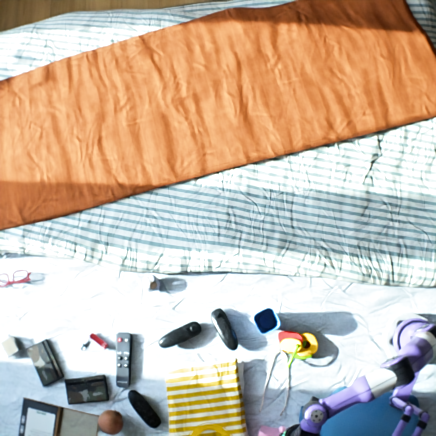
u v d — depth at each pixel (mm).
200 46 1567
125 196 1489
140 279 1514
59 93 1580
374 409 1330
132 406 1403
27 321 1518
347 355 1419
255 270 1416
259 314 1419
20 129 1568
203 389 1393
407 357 1017
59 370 1466
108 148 1525
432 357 1113
